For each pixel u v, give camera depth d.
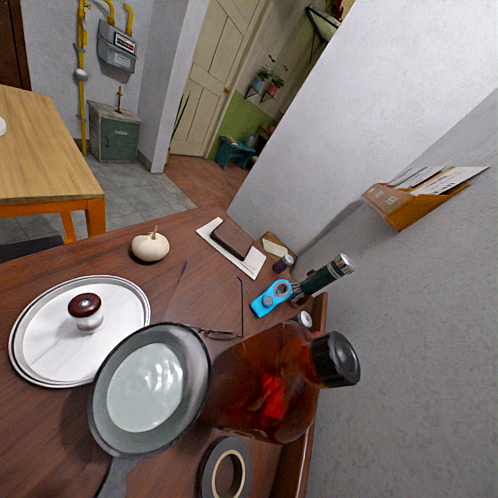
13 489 0.093
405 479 0.123
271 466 0.189
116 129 1.243
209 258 0.357
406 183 0.567
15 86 0.798
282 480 0.174
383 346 0.237
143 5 0.951
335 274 0.332
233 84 1.990
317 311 0.410
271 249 1.070
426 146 0.711
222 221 0.465
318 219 1.065
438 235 0.307
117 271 0.238
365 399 0.201
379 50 0.658
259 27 1.646
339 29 0.685
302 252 1.208
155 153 1.512
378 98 0.723
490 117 0.444
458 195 0.338
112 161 1.400
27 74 0.804
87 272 0.215
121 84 1.181
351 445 0.174
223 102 2.115
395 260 0.359
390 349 0.225
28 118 0.325
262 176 1.123
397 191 0.481
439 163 0.517
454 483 0.102
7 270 0.168
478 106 0.570
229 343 0.265
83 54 0.920
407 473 0.125
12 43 0.691
